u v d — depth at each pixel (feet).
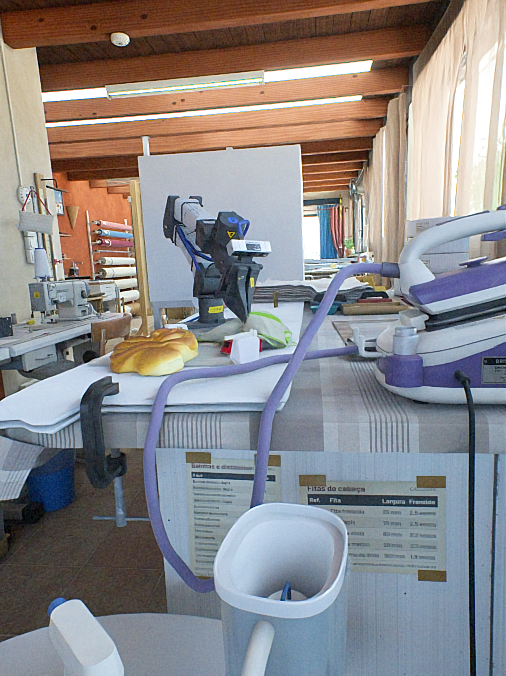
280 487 2.315
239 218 3.266
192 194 9.597
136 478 7.717
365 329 4.083
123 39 9.361
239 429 1.910
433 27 10.404
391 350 2.037
